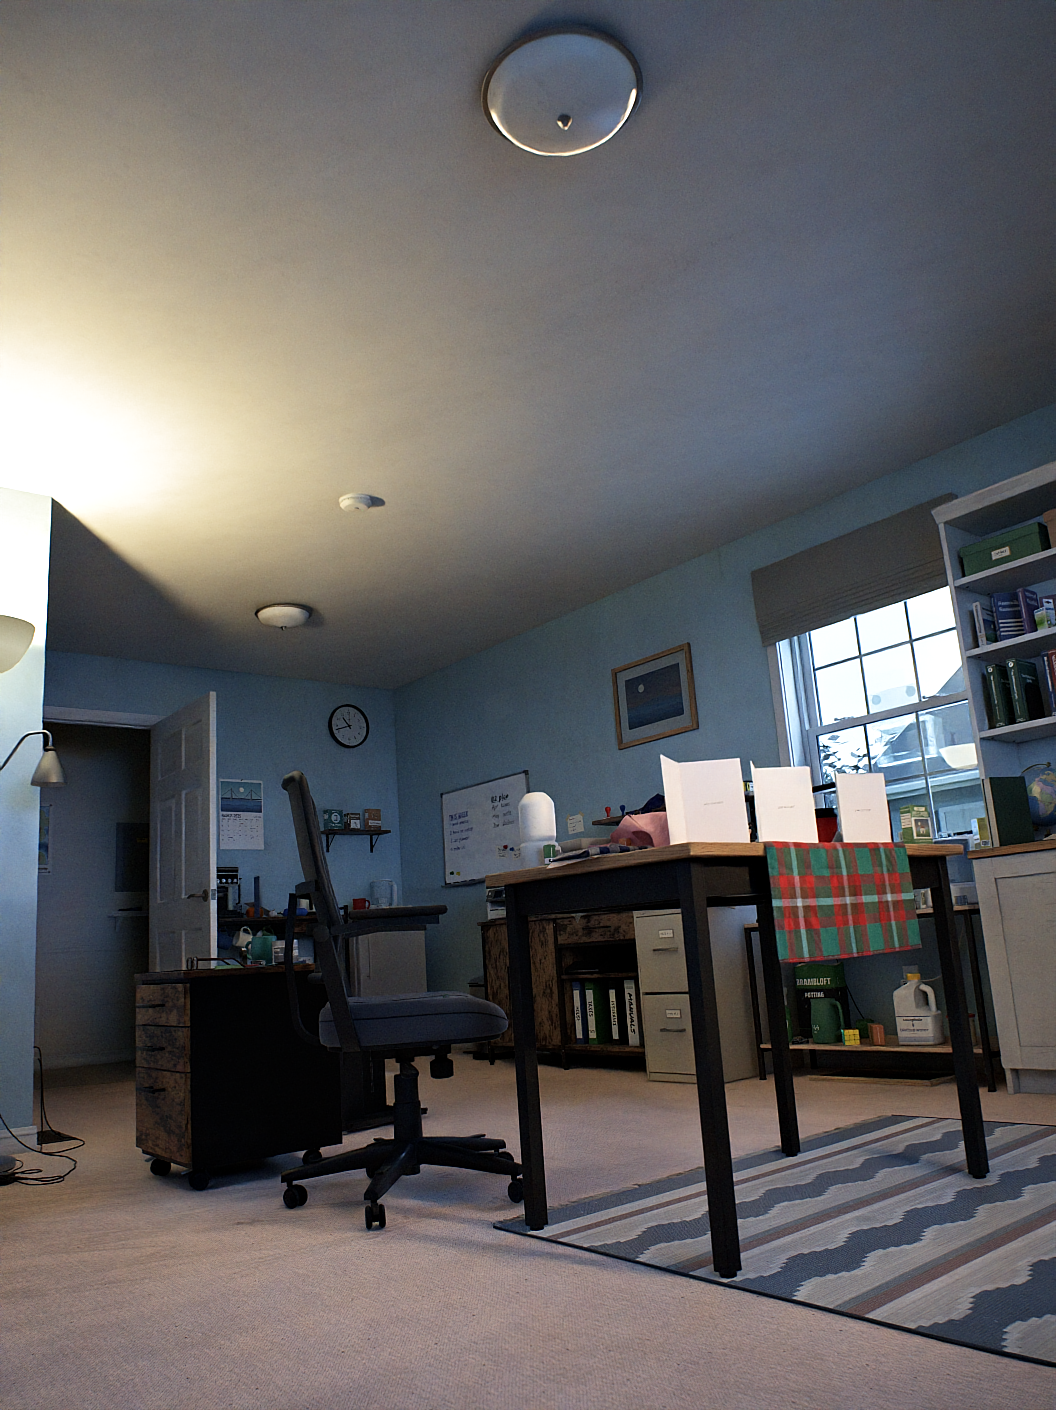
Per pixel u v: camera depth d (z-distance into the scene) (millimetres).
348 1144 3360
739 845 1957
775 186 2658
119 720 6170
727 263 2961
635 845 2249
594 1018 4992
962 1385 1280
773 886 1986
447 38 2149
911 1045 3753
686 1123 3327
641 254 2899
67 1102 4913
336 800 6978
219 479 4067
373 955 6315
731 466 4269
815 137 2494
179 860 5741
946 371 3624
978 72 2316
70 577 4945
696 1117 3425
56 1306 1837
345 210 2642
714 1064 1837
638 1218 2198
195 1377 1481
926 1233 1922
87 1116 4381
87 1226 2433
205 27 2075
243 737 6656
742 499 4603
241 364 3296
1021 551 3678
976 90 2368
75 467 3879
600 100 2238
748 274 3018
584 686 5854
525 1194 2182
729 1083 4157
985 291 3163
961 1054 2350
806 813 2268
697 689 5191
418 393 3549
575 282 3005
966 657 3772
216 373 3335
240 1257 2105
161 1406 1383
